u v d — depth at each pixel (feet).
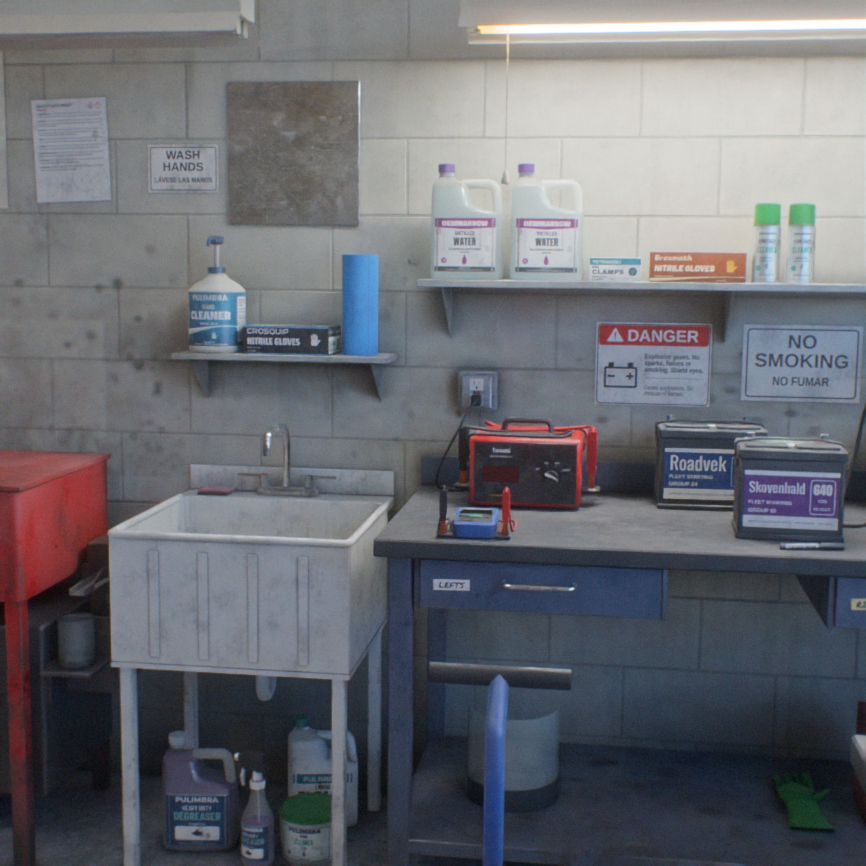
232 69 11.116
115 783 11.892
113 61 11.259
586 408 11.055
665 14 9.330
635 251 10.824
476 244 10.487
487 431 10.243
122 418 11.676
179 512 11.255
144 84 11.245
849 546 8.888
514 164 10.875
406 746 9.233
